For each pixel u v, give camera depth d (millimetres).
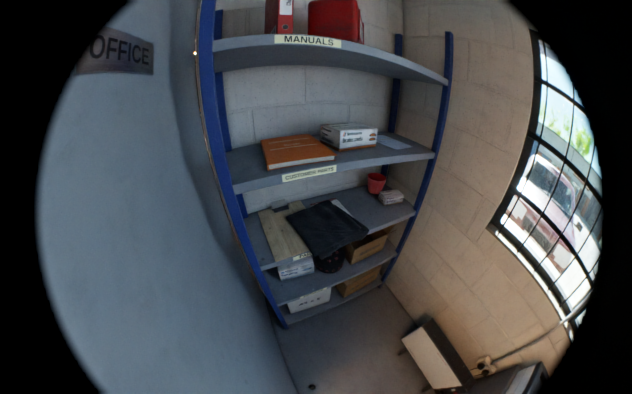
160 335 118
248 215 851
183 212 315
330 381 826
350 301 1339
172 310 170
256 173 457
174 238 250
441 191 778
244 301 643
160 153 229
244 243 527
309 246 688
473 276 645
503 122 361
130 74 89
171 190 269
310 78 608
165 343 118
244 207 800
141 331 90
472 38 270
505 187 440
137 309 100
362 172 1032
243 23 353
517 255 407
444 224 802
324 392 757
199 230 394
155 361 83
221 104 506
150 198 189
